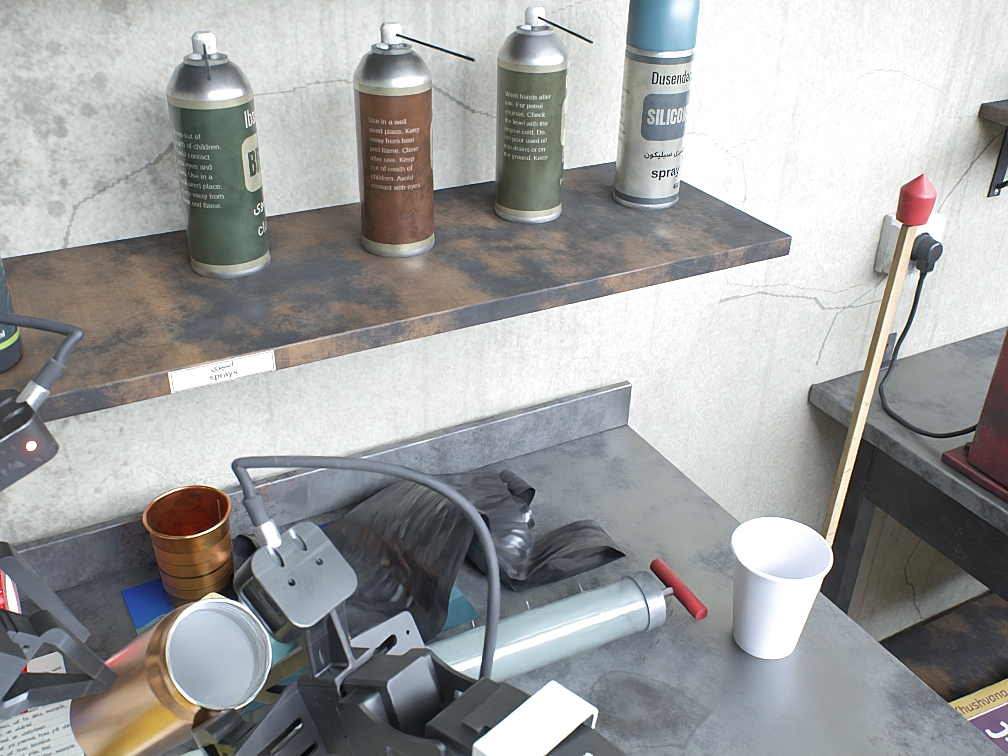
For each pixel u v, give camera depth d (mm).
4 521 964
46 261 848
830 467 1600
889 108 1290
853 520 1602
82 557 984
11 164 824
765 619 904
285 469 1094
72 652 531
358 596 966
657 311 1256
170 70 850
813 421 1521
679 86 930
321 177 959
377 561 1013
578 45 1028
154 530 953
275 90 900
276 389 1043
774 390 1441
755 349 1380
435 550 969
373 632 575
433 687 511
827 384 1474
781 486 1559
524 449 1207
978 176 1442
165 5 825
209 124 761
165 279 823
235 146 778
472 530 956
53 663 906
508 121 907
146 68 840
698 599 953
